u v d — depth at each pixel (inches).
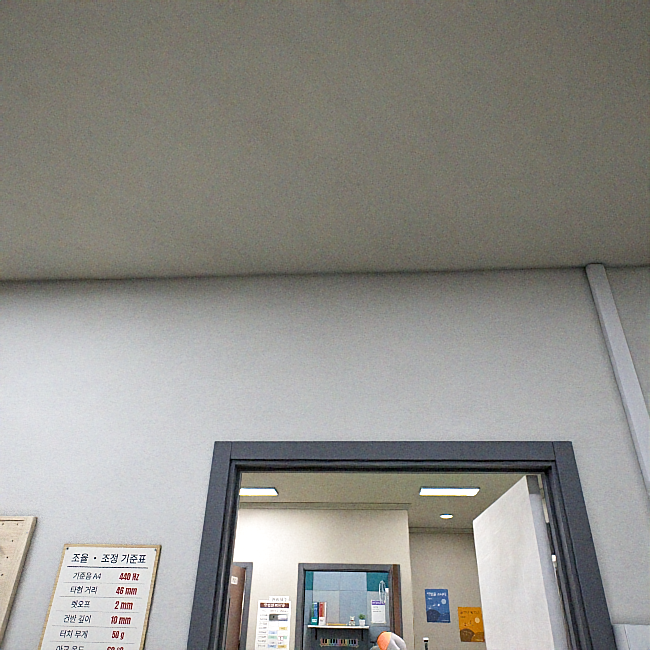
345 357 75.16
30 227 74.12
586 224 71.14
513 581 76.73
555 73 51.43
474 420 69.14
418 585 312.49
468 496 237.66
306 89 53.57
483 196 66.77
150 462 69.36
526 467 66.84
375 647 146.05
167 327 79.87
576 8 45.89
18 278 85.81
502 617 83.42
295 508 259.35
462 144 59.44
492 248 76.23
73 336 80.25
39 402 74.98
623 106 54.59
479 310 77.52
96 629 59.64
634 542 60.51
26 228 74.34
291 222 72.02
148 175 64.71
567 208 68.43
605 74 51.41
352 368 74.21
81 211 70.89
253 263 80.75
